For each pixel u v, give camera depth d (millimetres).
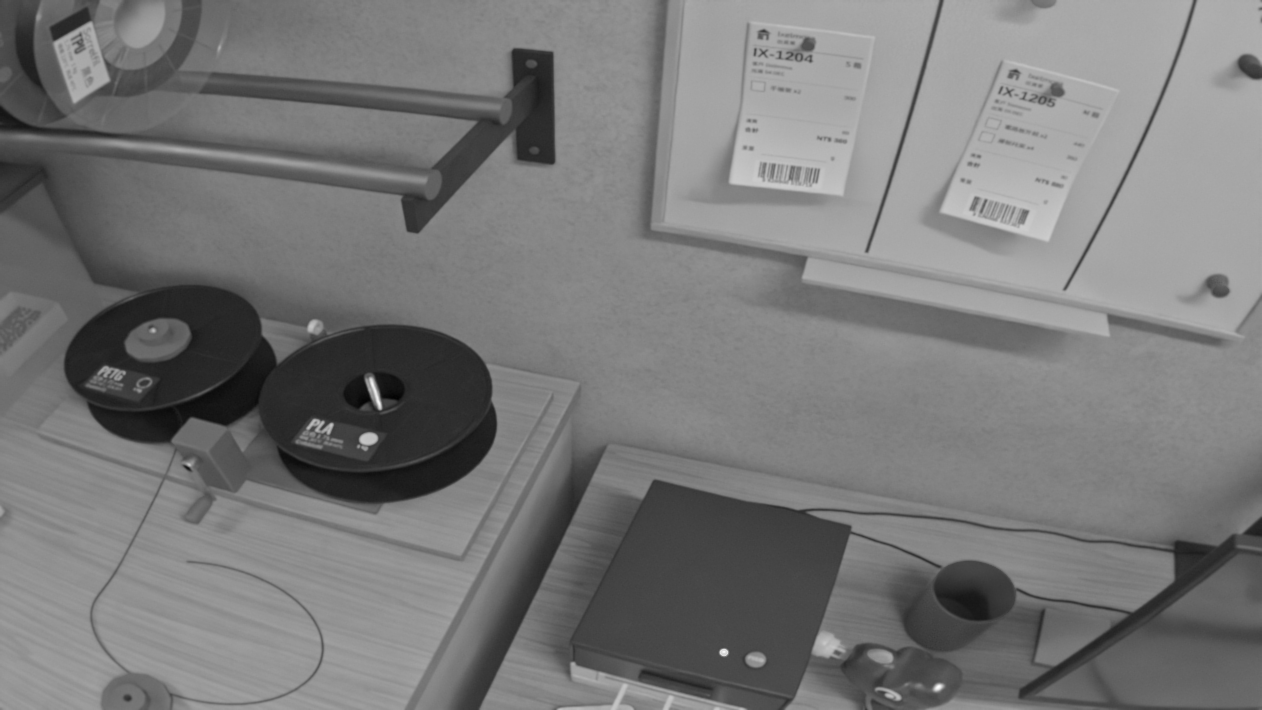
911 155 615
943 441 877
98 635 684
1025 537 919
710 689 691
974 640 823
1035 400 793
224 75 630
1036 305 677
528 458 858
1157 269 625
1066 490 888
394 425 762
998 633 828
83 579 728
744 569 751
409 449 742
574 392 926
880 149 618
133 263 1012
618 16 597
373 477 789
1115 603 848
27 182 814
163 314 865
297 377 803
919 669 682
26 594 707
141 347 816
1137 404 758
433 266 869
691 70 608
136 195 903
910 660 696
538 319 892
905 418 864
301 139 774
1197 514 860
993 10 505
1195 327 651
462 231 818
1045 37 508
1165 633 501
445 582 750
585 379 952
